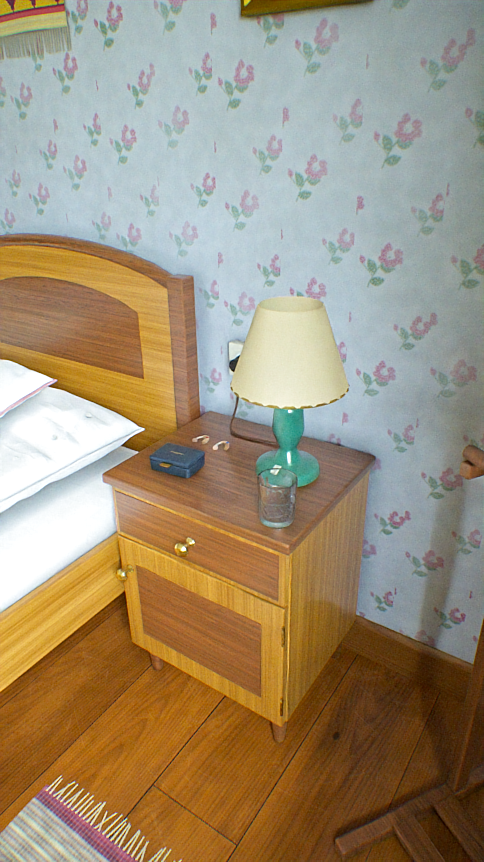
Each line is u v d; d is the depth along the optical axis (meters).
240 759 1.310
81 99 1.426
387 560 1.428
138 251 1.506
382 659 1.536
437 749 1.325
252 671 1.232
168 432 1.597
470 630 1.368
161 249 1.461
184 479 1.230
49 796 1.241
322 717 1.402
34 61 1.464
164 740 1.355
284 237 1.259
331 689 1.474
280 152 1.193
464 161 1.012
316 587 1.223
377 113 1.062
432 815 1.196
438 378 1.184
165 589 1.299
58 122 1.495
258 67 1.153
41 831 1.176
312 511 1.116
